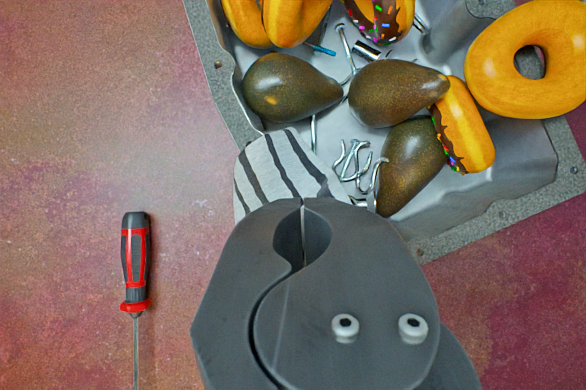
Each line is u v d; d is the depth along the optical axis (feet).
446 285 1.221
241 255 0.333
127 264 1.121
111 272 1.222
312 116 1.160
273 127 1.191
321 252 0.445
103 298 1.223
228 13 1.006
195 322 0.249
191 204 1.220
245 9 0.982
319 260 0.319
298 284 0.286
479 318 1.221
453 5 1.027
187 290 1.222
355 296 0.268
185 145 1.219
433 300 0.259
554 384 1.222
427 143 0.983
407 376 0.198
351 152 1.159
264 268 0.311
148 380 1.224
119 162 1.219
